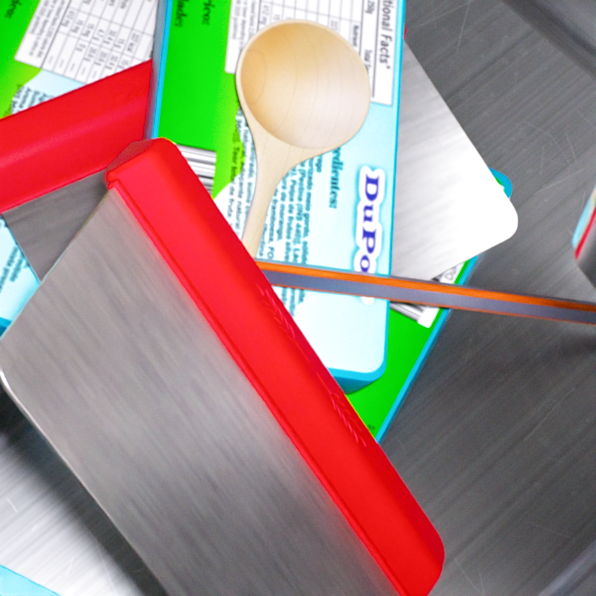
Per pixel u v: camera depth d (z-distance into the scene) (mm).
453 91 492
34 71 440
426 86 460
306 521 362
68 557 415
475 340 450
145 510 304
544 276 461
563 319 431
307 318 399
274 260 392
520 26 506
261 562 336
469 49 501
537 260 464
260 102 407
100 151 419
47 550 416
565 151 483
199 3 417
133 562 415
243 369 361
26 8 449
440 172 449
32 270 410
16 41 443
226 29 418
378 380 424
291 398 371
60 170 414
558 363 447
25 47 443
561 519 425
